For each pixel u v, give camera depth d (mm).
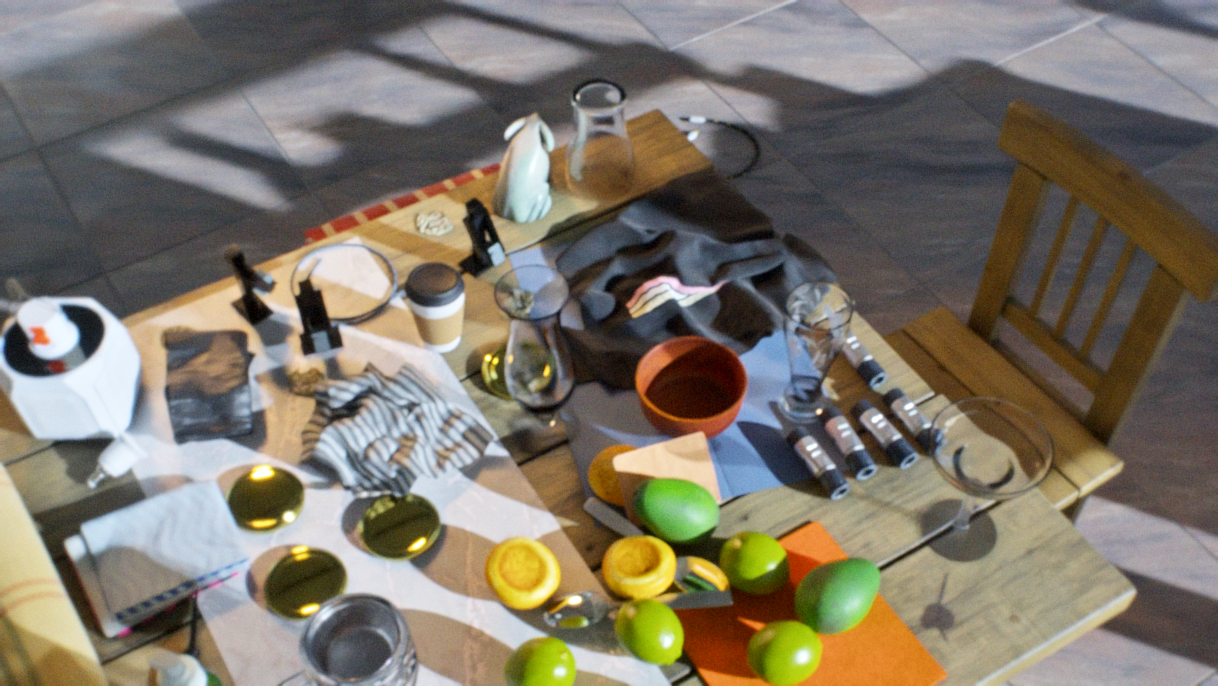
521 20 3206
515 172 1656
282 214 2795
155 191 2841
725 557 1328
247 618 1341
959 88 3035
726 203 1698
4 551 1322
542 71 3084
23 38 3177
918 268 2683
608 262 1635
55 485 1445
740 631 1325
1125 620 2184
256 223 2778
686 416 1479
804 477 1444
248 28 3195
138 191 2842
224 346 1514
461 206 1713
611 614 1341
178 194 2835
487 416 1500
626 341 1564
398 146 2925
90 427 1453
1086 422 1895
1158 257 1631
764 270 1619
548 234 1681
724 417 1421
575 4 3244
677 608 1324
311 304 1508
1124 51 3114
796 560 1376
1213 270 1554
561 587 1361
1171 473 2366
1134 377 1766
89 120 2988
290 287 1620
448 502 1427
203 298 1615
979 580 1363
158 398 1519
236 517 1405
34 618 1270
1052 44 3133
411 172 2873
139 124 2978
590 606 1323
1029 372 1969
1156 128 2944
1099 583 1360
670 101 3014
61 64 3114
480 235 1607
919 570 1371
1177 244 1593
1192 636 2165
